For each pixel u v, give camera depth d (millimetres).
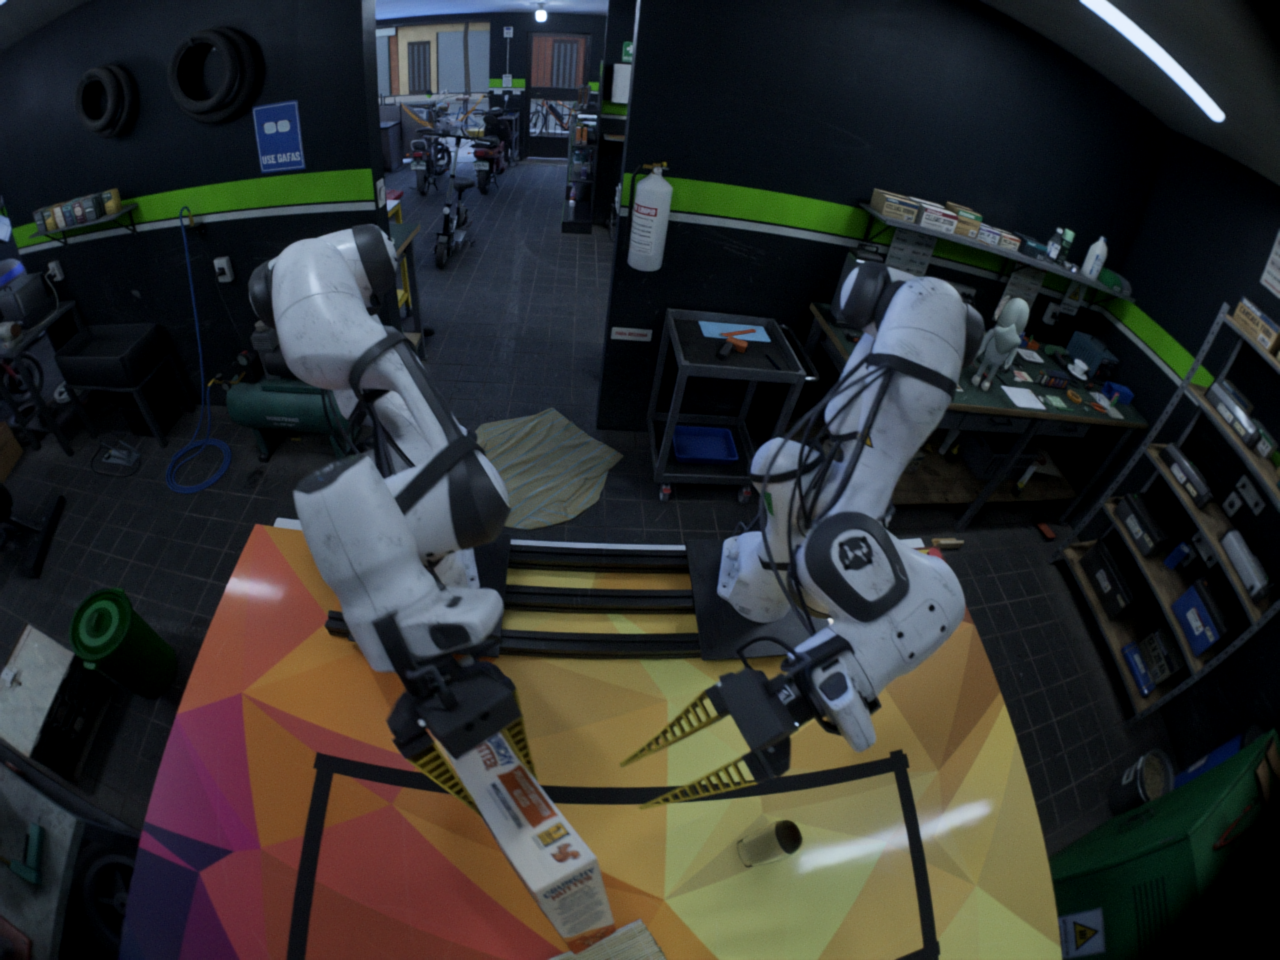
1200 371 1292
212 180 1815
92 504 1990
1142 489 1660
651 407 2511
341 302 525
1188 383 1178
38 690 990
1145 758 887
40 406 1953
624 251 2069
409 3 4335
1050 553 2060
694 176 1847
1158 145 1297
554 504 2289
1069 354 2079
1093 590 1688
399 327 2451
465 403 2811
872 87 1531
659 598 1016
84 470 2155
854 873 577
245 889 503
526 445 2576
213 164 1767
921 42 1369
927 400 466
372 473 408
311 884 542
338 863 583
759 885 587
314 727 771
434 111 5831
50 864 358
